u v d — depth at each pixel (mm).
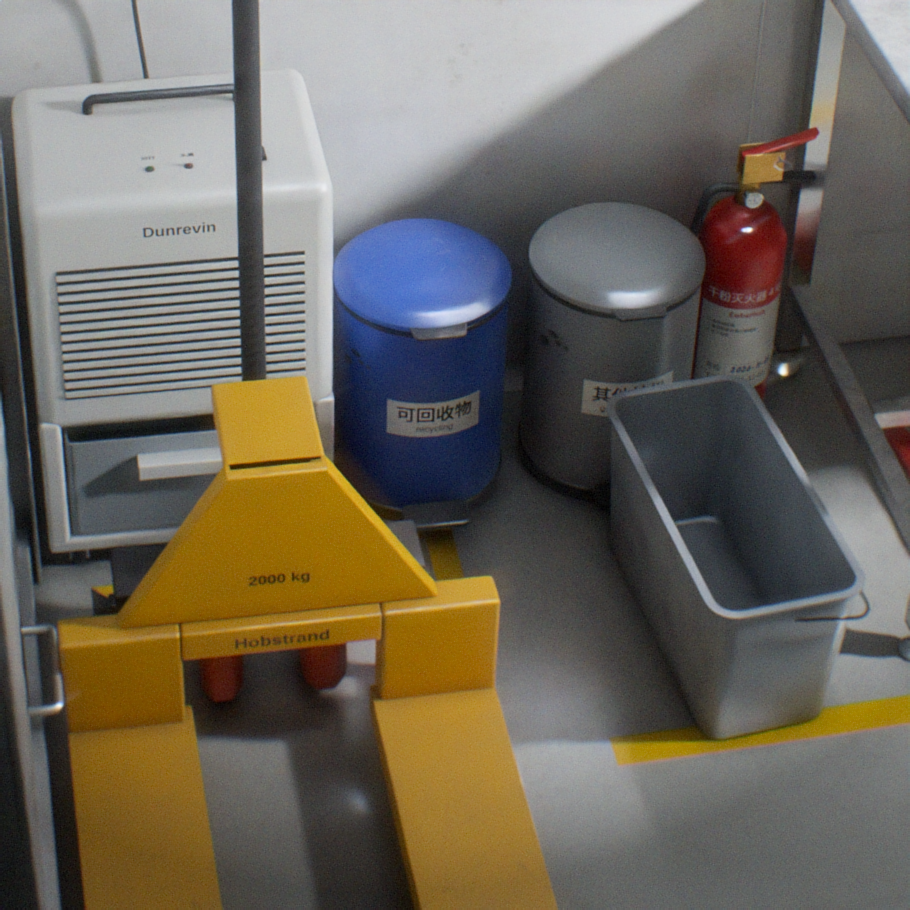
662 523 3125
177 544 2870
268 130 3152
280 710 3135
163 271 3076
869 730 3111
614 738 3099
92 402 3177
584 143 3512
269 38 3326
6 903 1223
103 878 2786
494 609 2983
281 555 2900
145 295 3096
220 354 3164
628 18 3408
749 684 3039
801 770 3053
